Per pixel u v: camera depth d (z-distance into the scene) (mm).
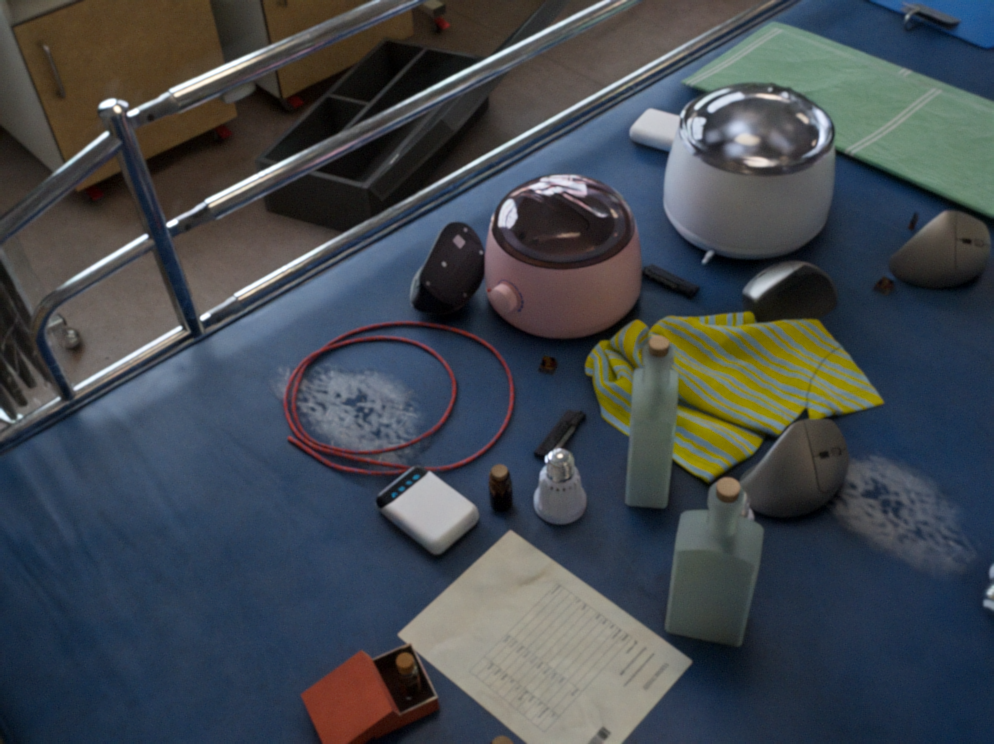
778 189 1199
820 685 895
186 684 919
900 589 958
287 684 917
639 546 999
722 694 891
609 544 1001
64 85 2420
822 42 1608
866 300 1217
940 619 935
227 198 1223
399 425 1120
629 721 875
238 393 1163
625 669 909
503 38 3166
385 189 2388
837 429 1032
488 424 1113
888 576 968
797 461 994
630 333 1155
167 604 977
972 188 1337
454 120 2201
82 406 1169
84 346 2308
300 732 886
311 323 1238
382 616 962
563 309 1159
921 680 897
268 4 2655
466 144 2785
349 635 950
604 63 3040
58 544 1030
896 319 1193
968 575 964
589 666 912
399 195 2566
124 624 963
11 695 920
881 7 1701
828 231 1308
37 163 2812
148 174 1134
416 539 1006
